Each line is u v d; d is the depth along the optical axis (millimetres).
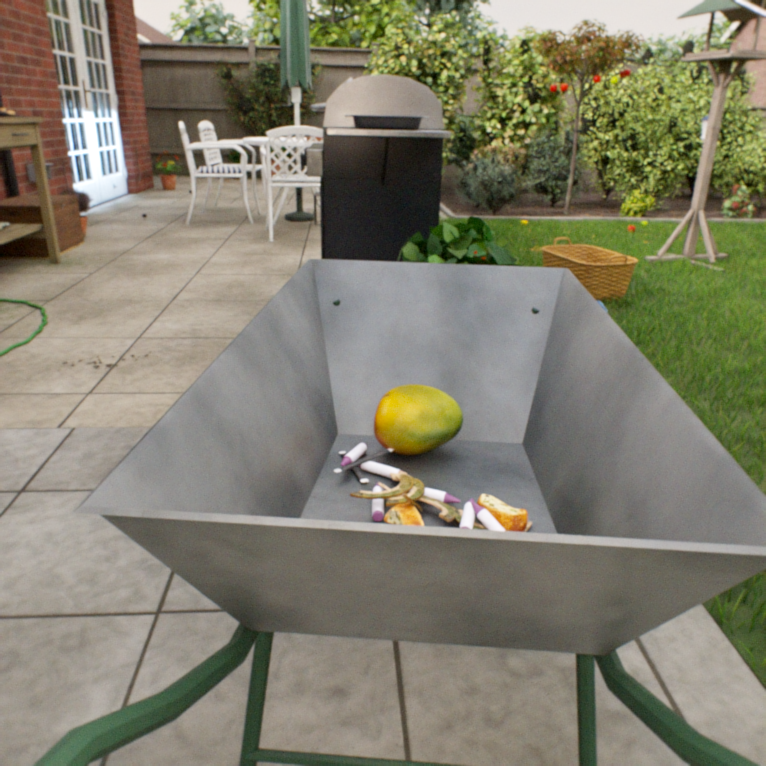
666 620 648
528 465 1107
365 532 569
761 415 2195
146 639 1209
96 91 6660
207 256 4417
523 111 7710
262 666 856
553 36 5847
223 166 5901
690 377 2508
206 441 773
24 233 3791
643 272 4245
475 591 634
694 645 1222
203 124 6178
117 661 1157
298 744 1012
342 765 872
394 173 2749
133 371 2445
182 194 7682
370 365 1257
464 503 993
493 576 609
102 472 1758
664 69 9764
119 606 1284
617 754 1009
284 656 1176
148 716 538
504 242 5020
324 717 1059
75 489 1679
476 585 625
